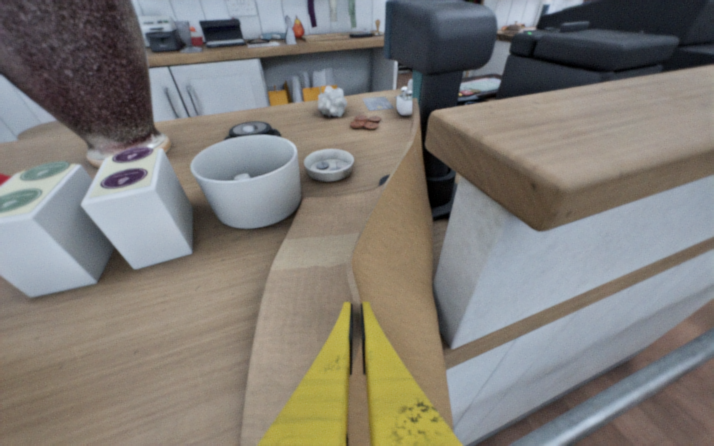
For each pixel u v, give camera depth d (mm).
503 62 1987
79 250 237
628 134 115
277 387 171
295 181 303
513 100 151
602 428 921
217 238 291
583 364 663
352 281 162
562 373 615
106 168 253
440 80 245
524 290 177
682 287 498
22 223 200
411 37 234
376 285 173
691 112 132
